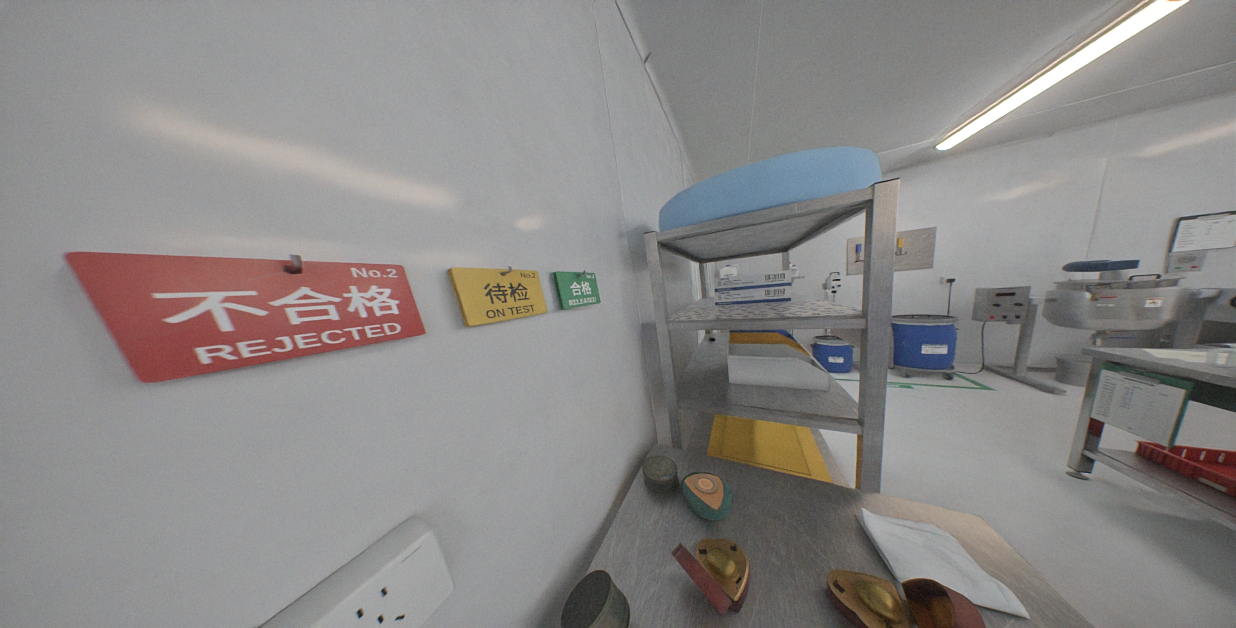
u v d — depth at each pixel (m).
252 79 0.155
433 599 0.195
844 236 2.521
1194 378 0.781
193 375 0.123
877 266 0.426
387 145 0.214
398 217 0.218
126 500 0.117
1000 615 0.295
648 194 0.876
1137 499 0.981
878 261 0.424
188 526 0.129
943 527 0.398
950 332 2.014
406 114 0.228
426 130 0.242
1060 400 1.659
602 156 0.576
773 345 0.809
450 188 0.260
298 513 0.161
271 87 0.161
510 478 0.304
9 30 0.103
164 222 0.128
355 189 0.194
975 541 0.374
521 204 0.346
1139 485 1.036
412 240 0.226
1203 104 1.582
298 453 0.162
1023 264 2.058
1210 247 1.679
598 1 0.606
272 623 0.146
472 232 0.279
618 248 0.624
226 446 0.140
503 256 0.314
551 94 0.420
